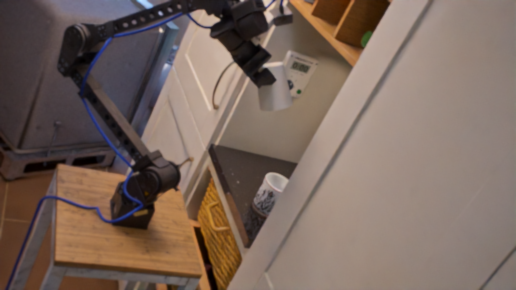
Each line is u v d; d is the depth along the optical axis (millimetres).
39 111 2361
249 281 1248
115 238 1311
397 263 879
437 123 871
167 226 1433
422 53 937
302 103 1642
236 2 1149
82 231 1284
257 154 1691
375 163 975
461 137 825
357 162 1019
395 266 881
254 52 1184
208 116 1686
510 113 764
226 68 1566
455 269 774
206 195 1651
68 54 1341
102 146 2801
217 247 1506
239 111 1588
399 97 961
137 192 1311
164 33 2584
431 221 838
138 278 1282
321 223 1073
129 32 1259
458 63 864
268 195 1384
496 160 765
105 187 1459
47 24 2201
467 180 798
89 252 1238
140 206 1303
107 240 1294
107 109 1347
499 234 729
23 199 2415
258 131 1650
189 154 1753
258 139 1666
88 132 2637
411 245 862
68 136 2564
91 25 1322
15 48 2357
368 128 1014
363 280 937
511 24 798
